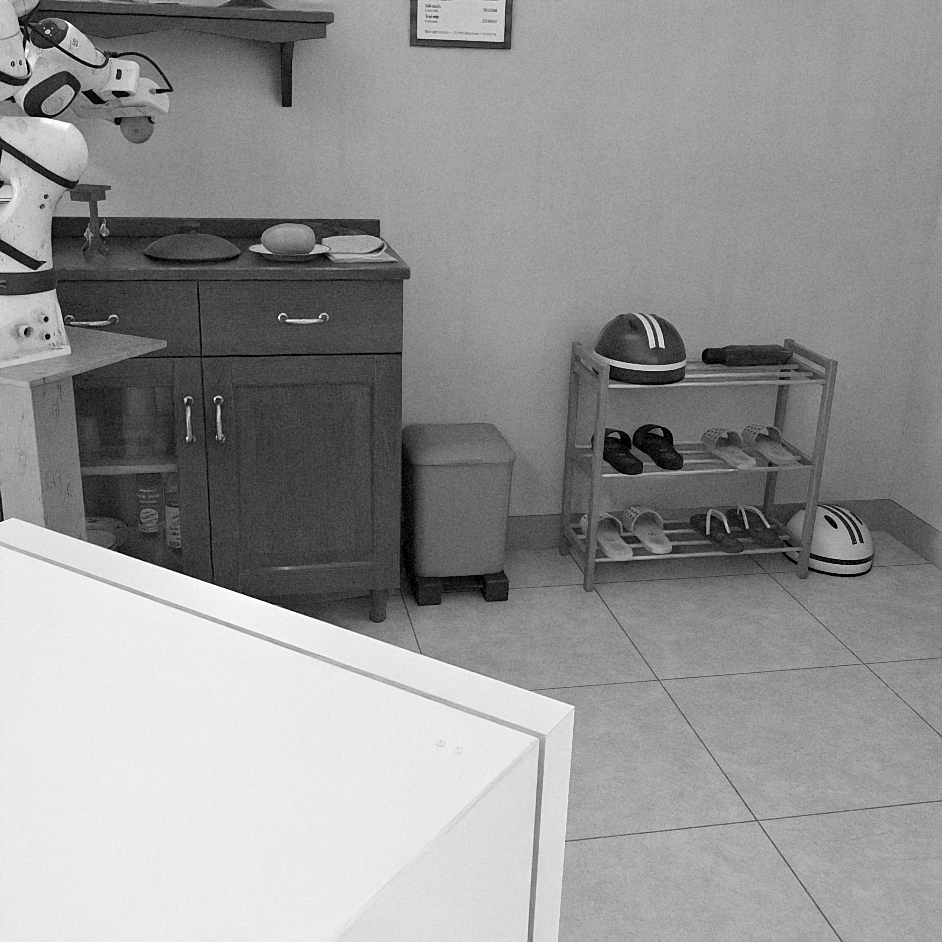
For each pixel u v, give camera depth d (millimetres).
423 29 2618
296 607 2746
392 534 2562
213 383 2361
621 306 2955
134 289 2265
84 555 984
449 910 666
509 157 2765
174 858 609
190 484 2425
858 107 2904
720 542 2955
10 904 572
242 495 2466
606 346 2761
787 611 2816
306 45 2584
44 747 704
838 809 2050
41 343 1914
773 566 3076
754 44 2794
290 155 2659
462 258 2826
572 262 2888
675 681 2468
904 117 2938
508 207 2806
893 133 2947
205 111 2588
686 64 2776
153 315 2290
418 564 2789
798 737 2272
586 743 2226
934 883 1867
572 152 2792
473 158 2748
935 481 3107
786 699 2412
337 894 587
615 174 2833
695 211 2909
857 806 2061
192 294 2291
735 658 2576
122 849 615
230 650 828
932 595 2933
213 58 2554
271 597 2575
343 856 616
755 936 1737
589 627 2698
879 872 1889
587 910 1779
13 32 1727
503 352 2931
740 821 2007
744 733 2280
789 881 1860
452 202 2773
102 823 635
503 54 2680
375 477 2507
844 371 3155
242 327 2334
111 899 578
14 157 1812
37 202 1850
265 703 761
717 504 3217
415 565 2800
